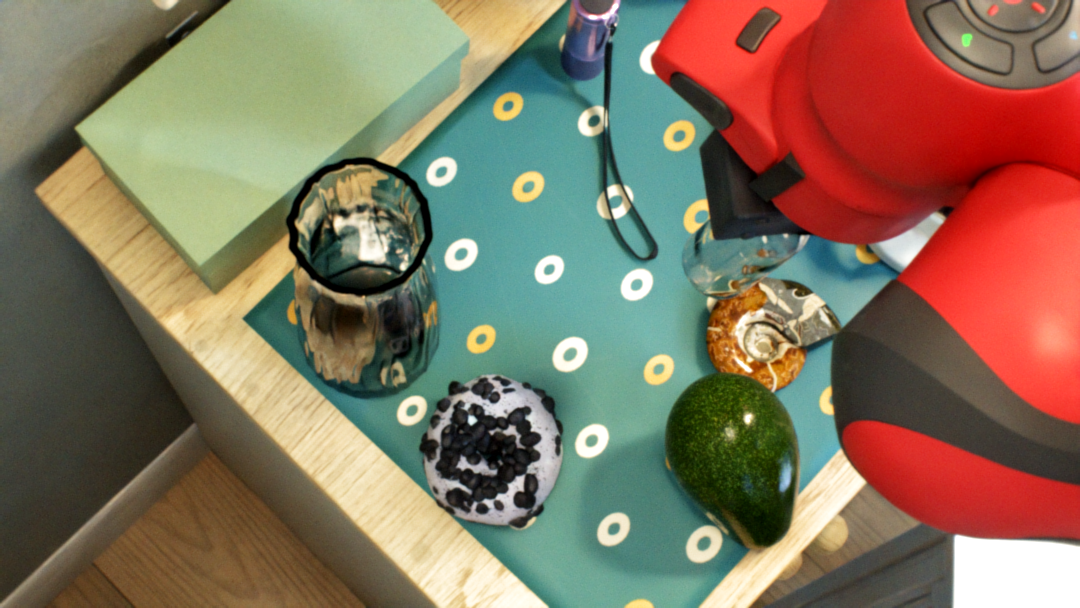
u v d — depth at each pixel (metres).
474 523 1.022
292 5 1.014
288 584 1.894
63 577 1.838
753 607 1.919
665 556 1.024
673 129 1.090
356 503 1.020
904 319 0.608
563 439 1.037
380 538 1.016
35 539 1.703
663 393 1.048
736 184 0.771
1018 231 0.612
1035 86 0.578
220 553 1.898
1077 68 0.580
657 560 1.023
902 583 1.165
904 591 1.161
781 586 1.927
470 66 1.092
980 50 0.578
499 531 1.021
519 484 0.998
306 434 1.029
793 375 1.038
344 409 1.033
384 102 1.003
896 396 0.600
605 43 1.047
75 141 1.096
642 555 1.023
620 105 1.091
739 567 1.025
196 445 1.862
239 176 0.987
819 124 0.672
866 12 0.606
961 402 0.584
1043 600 1.051
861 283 1.073
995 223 0.619
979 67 0.581
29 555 1.729
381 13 1.016
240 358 1.038
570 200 1.074
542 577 1.016
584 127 1.086
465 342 1.048
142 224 1.054
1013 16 0.582
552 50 1.098
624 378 1.049
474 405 1.007
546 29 1.101
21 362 1.313
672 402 1.047
